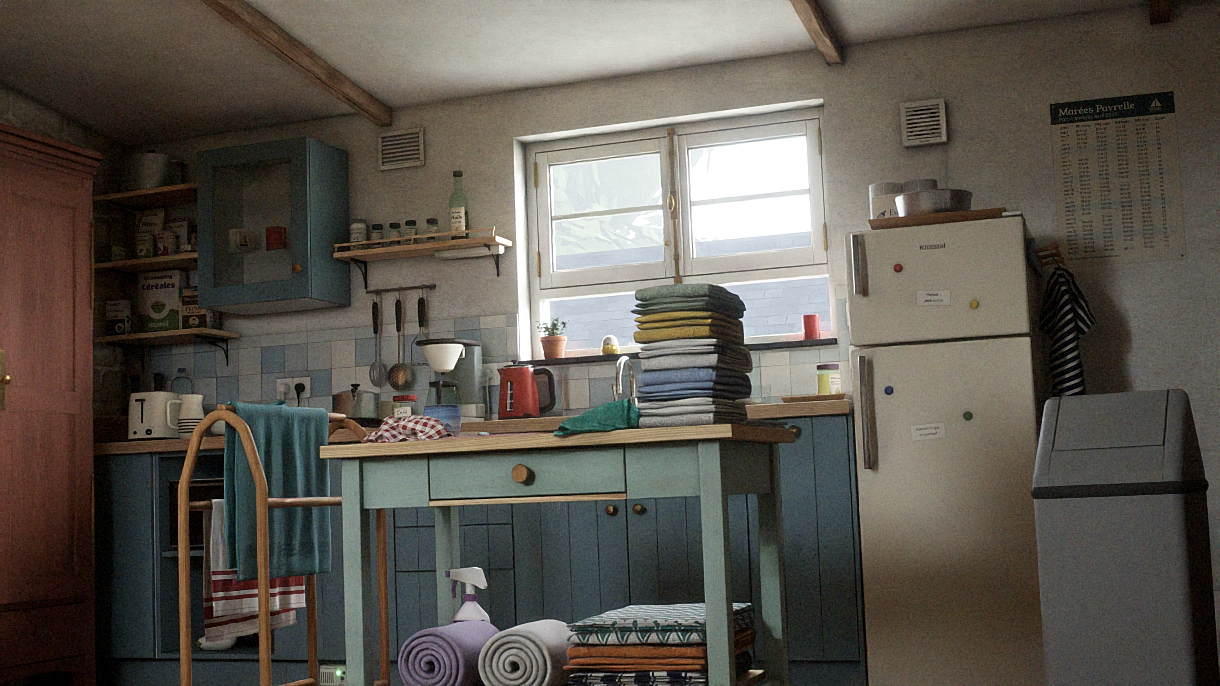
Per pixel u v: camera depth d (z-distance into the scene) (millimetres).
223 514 3475
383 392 5750
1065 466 3528
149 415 5507
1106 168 4908
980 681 4317
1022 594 4298
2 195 4892
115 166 6213
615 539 4772
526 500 3103
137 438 5507
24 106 5712
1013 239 4396
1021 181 5001
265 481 3283
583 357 5458
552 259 5700
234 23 4948
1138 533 3414
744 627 3340
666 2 4930
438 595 3626
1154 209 4844
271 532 3459
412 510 5029
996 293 4399
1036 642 4273
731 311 3123
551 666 3082
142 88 5657
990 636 4319
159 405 5515
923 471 4427
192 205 6146
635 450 3031
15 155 4991
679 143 5551
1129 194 4875
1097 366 4865
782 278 5372
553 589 4830
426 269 5745
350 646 3198
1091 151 4929
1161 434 3475
